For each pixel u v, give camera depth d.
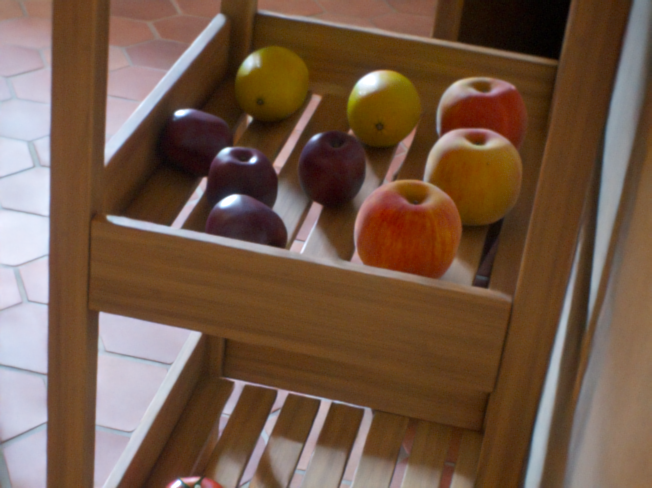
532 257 0.832
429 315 0.868
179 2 2.752
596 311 0.800
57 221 0.896
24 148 2.142
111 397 1.619
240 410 1.378
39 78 2.375
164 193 1.050
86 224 0.892
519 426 0.893
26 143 2.158
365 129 1.122
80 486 1.004
